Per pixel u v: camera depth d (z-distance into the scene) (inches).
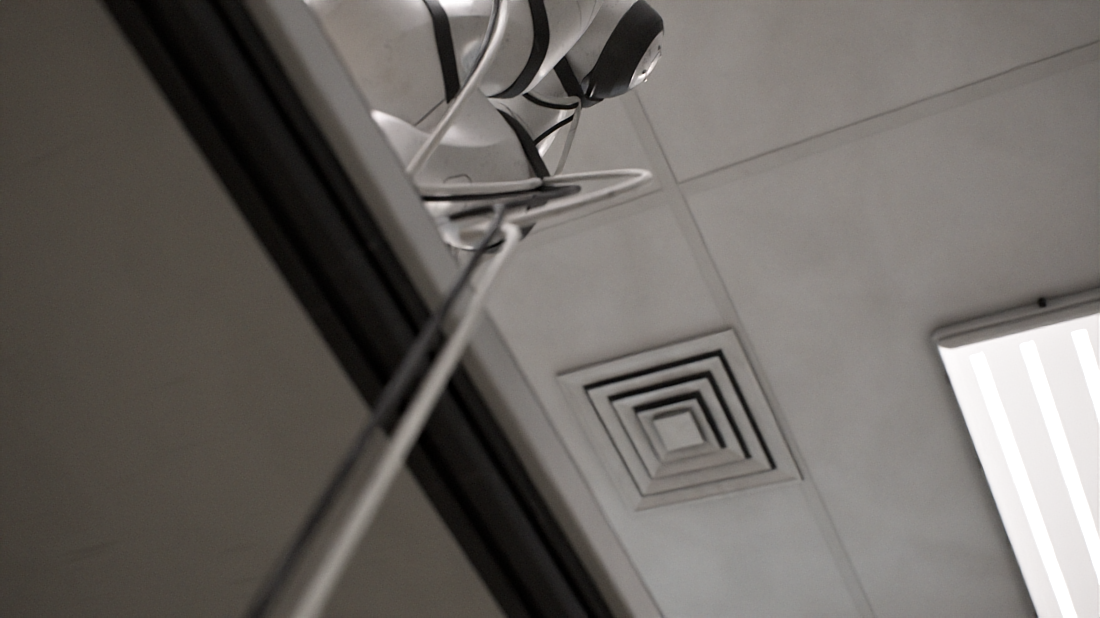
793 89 108.31
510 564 22.84
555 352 132.71
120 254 22.55
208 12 17.80
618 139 115.83
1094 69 100.35
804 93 108.25
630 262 123.42
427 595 25.80
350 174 20.12
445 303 18.35
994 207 109.56
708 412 131.68
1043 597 129.62
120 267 22.74
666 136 114.30
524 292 129.19
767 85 108.75
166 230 21.91
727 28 106.75
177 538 27.01
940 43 102.52
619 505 143.28
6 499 27.90
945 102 105.19
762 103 109.85
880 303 118.34
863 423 127.05
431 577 25.43
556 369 134.04
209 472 25.42
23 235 22.94
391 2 33.91
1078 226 108.45
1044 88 102.33
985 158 107.18
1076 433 116.88
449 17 35.03
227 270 22.06
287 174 18.64
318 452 24.17
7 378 25.45
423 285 21.04
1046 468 120.11
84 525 27.66
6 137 21.67
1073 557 125.49
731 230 118.17
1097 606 128.32
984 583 135.05
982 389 116.90
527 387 23.03
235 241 21.62
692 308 124.59
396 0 34.11
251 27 18.71
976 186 108.88
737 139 112.52
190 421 24.67
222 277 22.19
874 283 117.26
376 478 15.37
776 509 137.06
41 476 27.05
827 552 138.69
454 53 34.66
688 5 106.51
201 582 27.70
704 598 148.37
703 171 115.34
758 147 112.41
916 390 122.95
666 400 132.29
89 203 22.04
